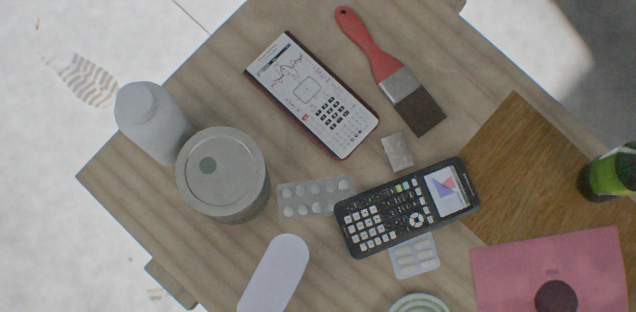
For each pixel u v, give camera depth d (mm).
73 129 1670
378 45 950
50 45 1712
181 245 891
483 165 918
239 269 887
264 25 952
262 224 899
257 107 929
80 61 1705
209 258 888
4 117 1672
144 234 892
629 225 907
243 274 885
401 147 906
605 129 1702
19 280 1593
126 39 1719
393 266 890
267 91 919
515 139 926
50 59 1705
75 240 1617
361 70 942
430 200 890
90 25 1725
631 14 1768
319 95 920
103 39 1718
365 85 938
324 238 897
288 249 766
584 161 923
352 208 885
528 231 902
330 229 899
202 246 891
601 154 927
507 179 915
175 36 1723
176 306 1593
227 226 897
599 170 815
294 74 926
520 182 915
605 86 1725
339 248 895
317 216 902
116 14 1732
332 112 915
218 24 1731
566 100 1714
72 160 1655
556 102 940
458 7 985
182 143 831
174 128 770
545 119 933
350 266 891
